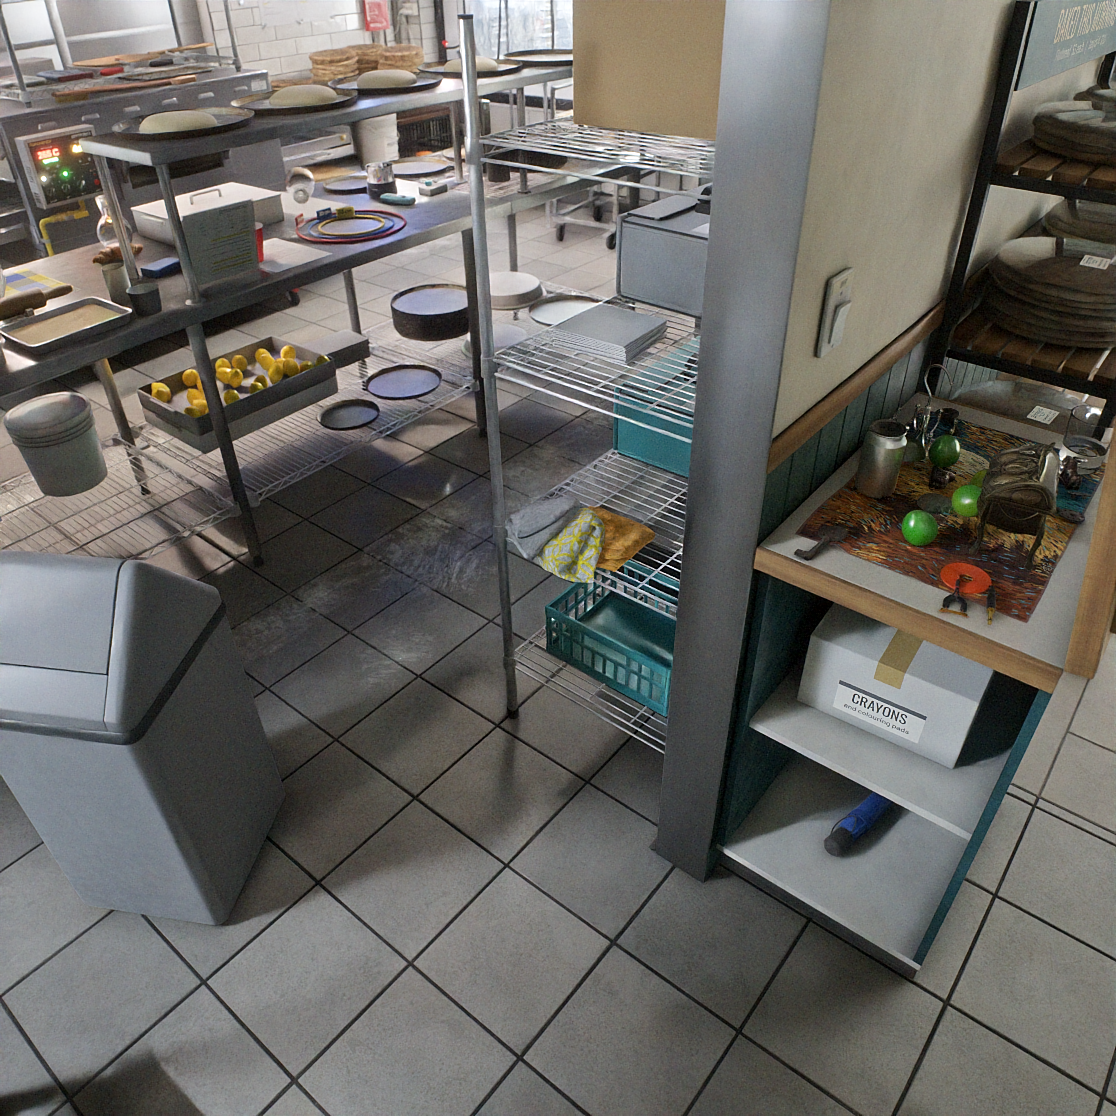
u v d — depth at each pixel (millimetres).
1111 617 1063
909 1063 1573
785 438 1256
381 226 2829
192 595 1602
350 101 2501
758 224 1074
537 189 3204
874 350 1465
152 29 5099
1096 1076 1537
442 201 3094
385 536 2978
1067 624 1180
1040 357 1654
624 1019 1656
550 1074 1577
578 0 1408
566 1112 1523
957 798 1455
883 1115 1503
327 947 1785
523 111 2984
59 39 4730
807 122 974
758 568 1352
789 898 1834
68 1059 1599
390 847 1980
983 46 1347
